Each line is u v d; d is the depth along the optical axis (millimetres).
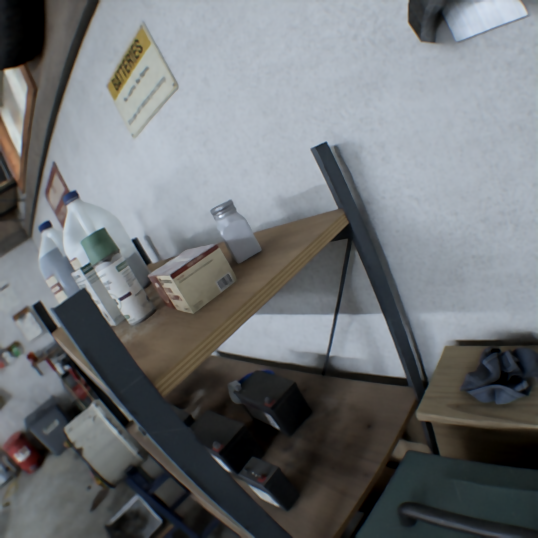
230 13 504
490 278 469
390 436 576
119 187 1147
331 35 429
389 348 707
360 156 519
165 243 1132
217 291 447
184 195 903
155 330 447
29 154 1685
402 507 287
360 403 700
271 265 454
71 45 811
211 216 874
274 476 516
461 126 387
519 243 409
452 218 468
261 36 499
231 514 328
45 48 980
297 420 723
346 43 423
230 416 884
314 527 471
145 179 996
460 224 463
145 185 1015
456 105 376
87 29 776
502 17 267
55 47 873
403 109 429
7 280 3251
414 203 500
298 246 472
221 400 977
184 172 848
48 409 2977
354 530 643
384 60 404
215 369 1172
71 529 1839
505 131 348
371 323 704
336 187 503
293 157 607
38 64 1086
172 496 1885
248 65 550
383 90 432
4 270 3239
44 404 3153
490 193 406
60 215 1938
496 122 350
